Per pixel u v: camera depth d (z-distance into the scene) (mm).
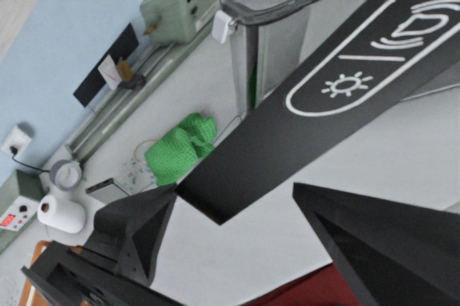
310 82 62
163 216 100
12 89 569
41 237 574
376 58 53
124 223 71
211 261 252
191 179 90
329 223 62
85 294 80
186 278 263
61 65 573
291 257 204
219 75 371
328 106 59
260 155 71
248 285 217
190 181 91
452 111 173
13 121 637
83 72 610
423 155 174
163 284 281
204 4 393
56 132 728
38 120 667
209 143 322
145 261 89
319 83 61
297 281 538
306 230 204
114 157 492
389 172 183
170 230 308
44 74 573
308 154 61
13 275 593
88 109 710
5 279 618
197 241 273
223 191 79
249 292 214
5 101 585
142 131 459
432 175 166
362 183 191
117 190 305
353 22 56
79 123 738
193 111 378
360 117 54
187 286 258
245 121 75
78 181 552
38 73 565
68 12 492
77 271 68
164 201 99
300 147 63
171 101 433
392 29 51
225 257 243
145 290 54
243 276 224
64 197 580
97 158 545
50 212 393
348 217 51
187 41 439
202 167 87
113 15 533
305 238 202
